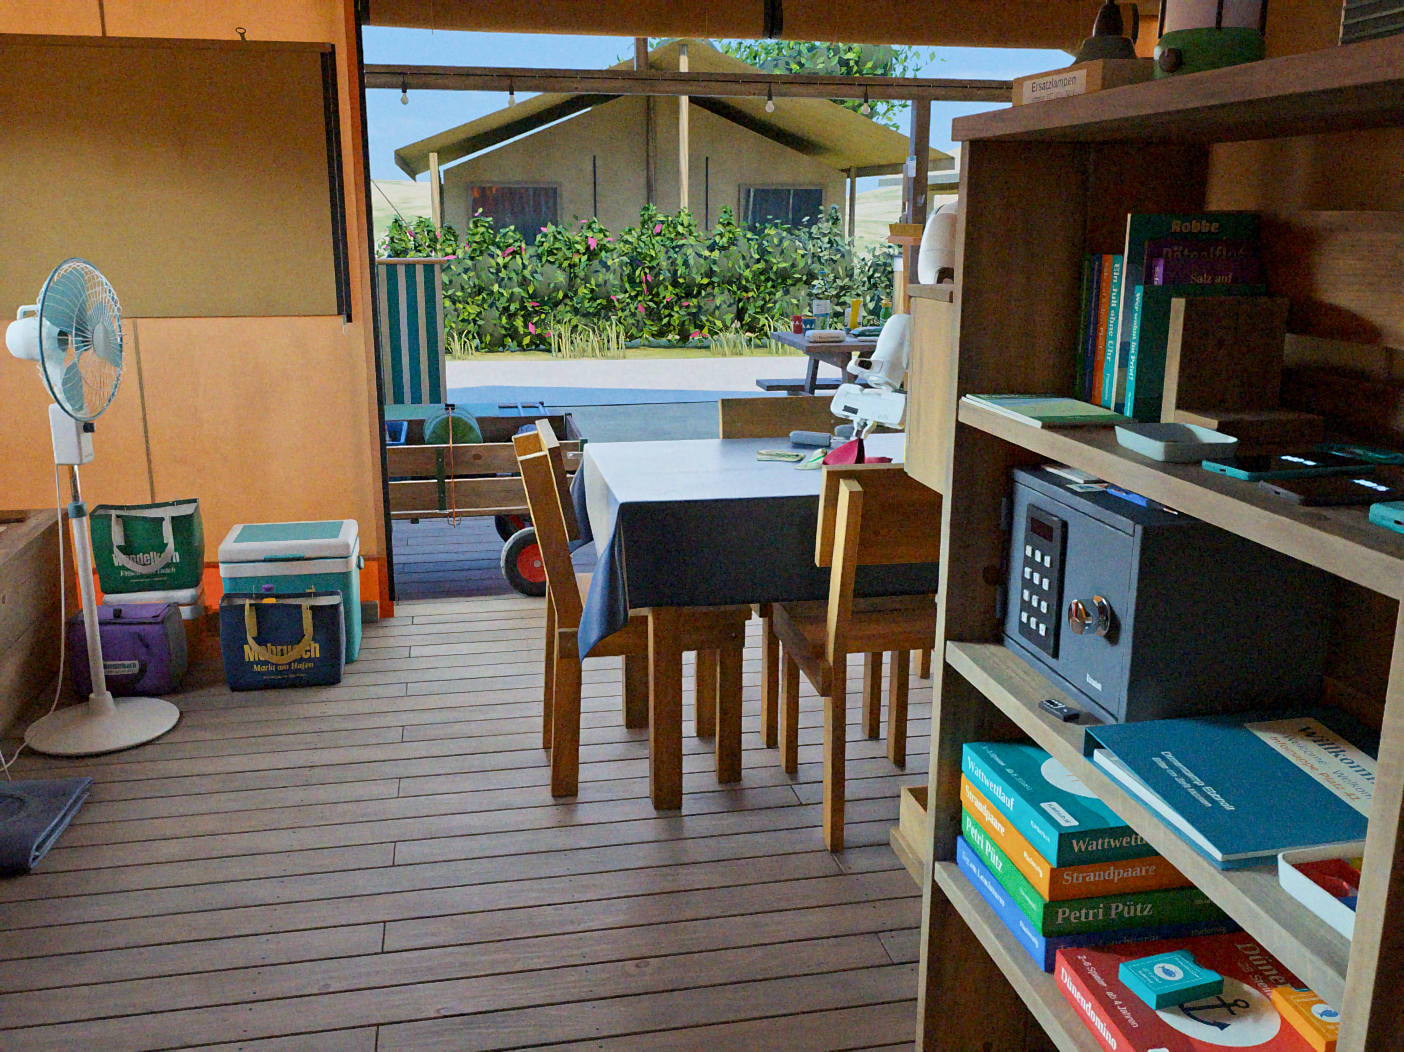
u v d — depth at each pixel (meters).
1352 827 1.180
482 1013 2.220
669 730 2.920
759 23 4.018
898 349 2.980
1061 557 1.539
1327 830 1.174
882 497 2.620
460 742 3.343
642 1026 2.180
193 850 2.774
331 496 4.229
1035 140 1.584
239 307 4.016
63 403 3.192
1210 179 1.760
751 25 4.018
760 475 2.981
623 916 2.520
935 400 1.742
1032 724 1.490
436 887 2.627
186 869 2.694
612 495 2.784
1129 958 1.504
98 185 3.853
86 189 3.849
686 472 3.013
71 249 3.878
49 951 2.393
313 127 3.933
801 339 6.407
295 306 4.048
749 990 2.282
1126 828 1.525
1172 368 1.399
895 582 2.850
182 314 3.986
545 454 2.833
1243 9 1.249
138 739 3.310
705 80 6.760
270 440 4.162
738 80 6.802
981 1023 1.914
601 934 2.457
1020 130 1.423
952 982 1.886
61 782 3.015
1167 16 1.296
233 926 2.479
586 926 2.484
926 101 7.031
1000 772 1.667
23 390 3.979
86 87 3.784
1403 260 1.276
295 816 2.932
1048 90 1.482
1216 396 1.405
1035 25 4.200
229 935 2.449
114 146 3.835
